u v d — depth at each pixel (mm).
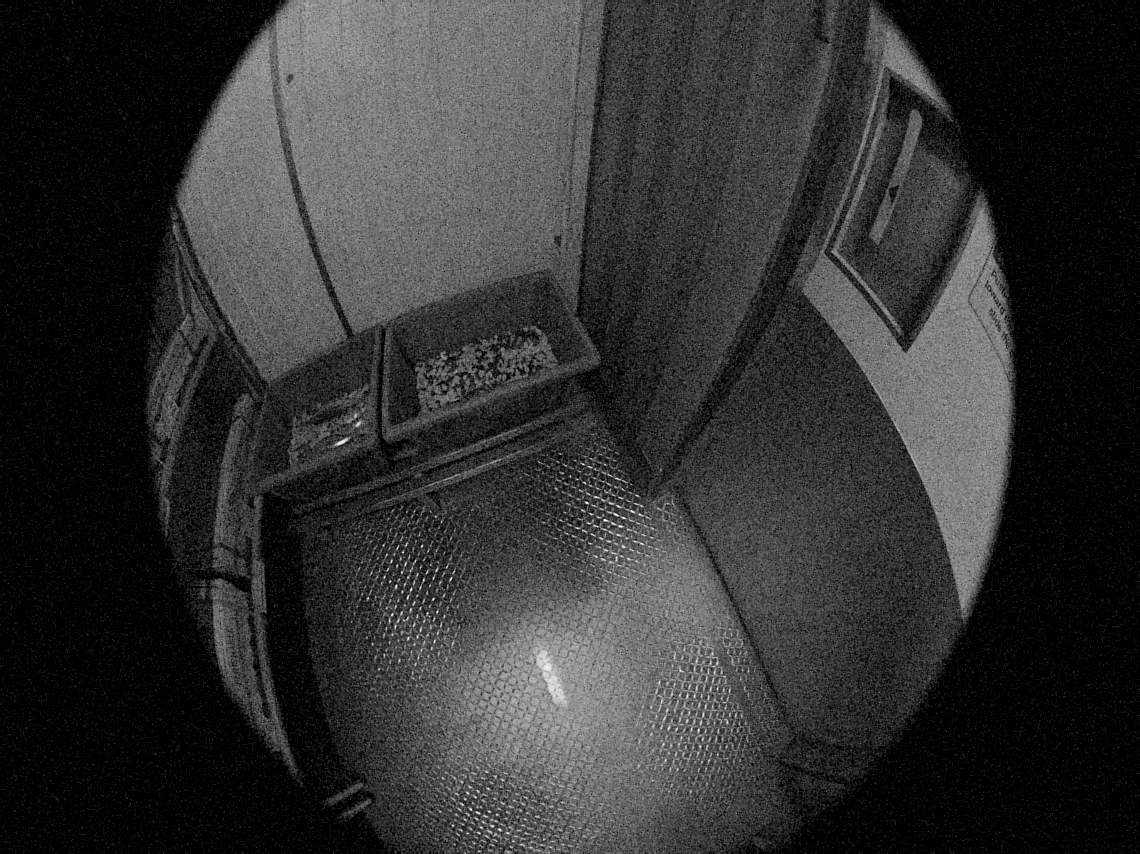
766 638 613
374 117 412
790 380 494
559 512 957
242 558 283
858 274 317
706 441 760
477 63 452
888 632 203
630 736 523
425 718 473
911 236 184
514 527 909
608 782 417
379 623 621
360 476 674
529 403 820
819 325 398
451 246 793
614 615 770
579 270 1106
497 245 875
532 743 495
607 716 569
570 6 409
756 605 665
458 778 363
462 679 589
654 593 815
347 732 319
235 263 323
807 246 314
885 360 270
